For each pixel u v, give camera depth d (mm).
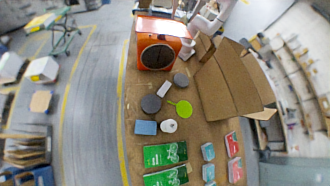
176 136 413
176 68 573
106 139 992
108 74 1328
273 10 990
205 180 333
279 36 1123
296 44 748
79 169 718
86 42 1437
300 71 850
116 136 1045
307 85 735
